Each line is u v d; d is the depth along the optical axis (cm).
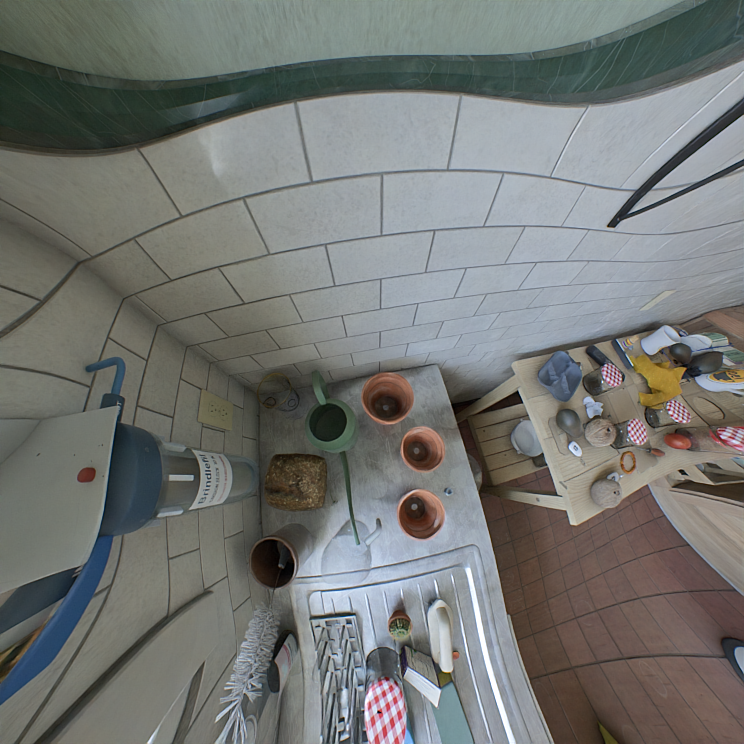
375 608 43.1
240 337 40.4
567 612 91.2
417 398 65.7
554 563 105.2
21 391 13.8
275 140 15.8
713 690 82.8
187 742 20.8
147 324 30.0
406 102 14.6
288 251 26.9
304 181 19.7
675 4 12.6
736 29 13.6
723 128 18.3
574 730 76.7
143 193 15.6
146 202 16.4
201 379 42.2
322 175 19.6
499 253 32.8
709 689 82.8
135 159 13.2
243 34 9.9
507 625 38.3
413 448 59.0
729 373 58.3
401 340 53.2
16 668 9.5
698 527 97.5
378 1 9.8
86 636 15.2
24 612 10.1
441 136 17.5
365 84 12.5
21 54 10.3
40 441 13.3
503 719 32.2
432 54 11.7
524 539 114.5
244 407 57.4
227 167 16.6
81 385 18.0
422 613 42.0
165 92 10.6
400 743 26.4
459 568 46.4
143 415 27.0
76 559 9.9
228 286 29.4
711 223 30.0
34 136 11.5
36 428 13.9
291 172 18.7
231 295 31.0
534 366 70.9
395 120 15.9
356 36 10.6
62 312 16.7
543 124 15.9
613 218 26.4
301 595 44.1
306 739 31.6
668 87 15.1
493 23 11.0
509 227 28.4
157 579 20.5
